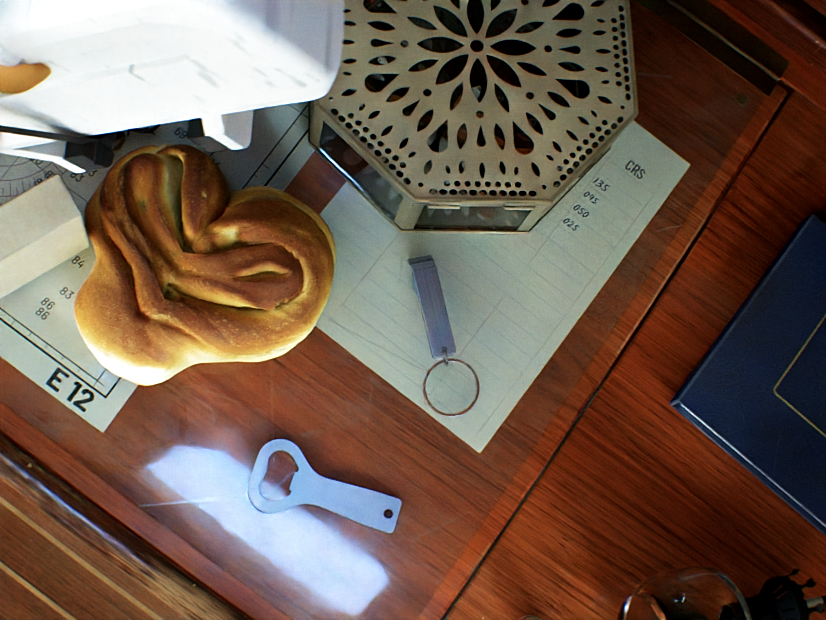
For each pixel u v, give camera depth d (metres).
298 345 0.799
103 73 0.376
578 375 0.818
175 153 0.777
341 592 0.770
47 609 1.541
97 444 0.770
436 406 0.802
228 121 0.443
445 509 0.789
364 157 0.768
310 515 0.778
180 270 0.754
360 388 0.798
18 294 0.783
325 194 0.822
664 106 0.866
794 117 0.878
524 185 0.768
